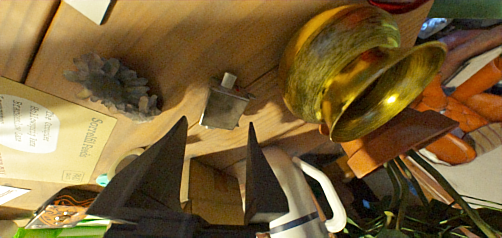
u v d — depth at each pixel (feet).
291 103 0.369
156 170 0.258
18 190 0.533
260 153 0.308
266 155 0.790
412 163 3.949
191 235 0.178
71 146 0.448
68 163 0.504
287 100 0.379
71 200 0.626
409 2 0.246
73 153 0.474
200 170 0.753
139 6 0.256
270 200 0.230
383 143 0.446
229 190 0.927
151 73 0.366
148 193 0.238
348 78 0.237
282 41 0.406
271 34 0.382
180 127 0.345
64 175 0.549
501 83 3.349
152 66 0.353
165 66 0.364
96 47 0.281
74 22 0.238
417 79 0.258
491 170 2.976
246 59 0.421
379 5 0.294
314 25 0.267
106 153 0.535
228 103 0.421
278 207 0.222
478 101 3.103
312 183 15.908
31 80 0.279
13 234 0.671
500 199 2.684
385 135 0.446
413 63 0.238
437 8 0.606
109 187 0.199
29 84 0.283
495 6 0.459
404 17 0.440
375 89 0.353
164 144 0.285
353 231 0.556
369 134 0.513
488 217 0.390
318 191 15.902
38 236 0.834
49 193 0.623
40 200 0.646
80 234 1.041
